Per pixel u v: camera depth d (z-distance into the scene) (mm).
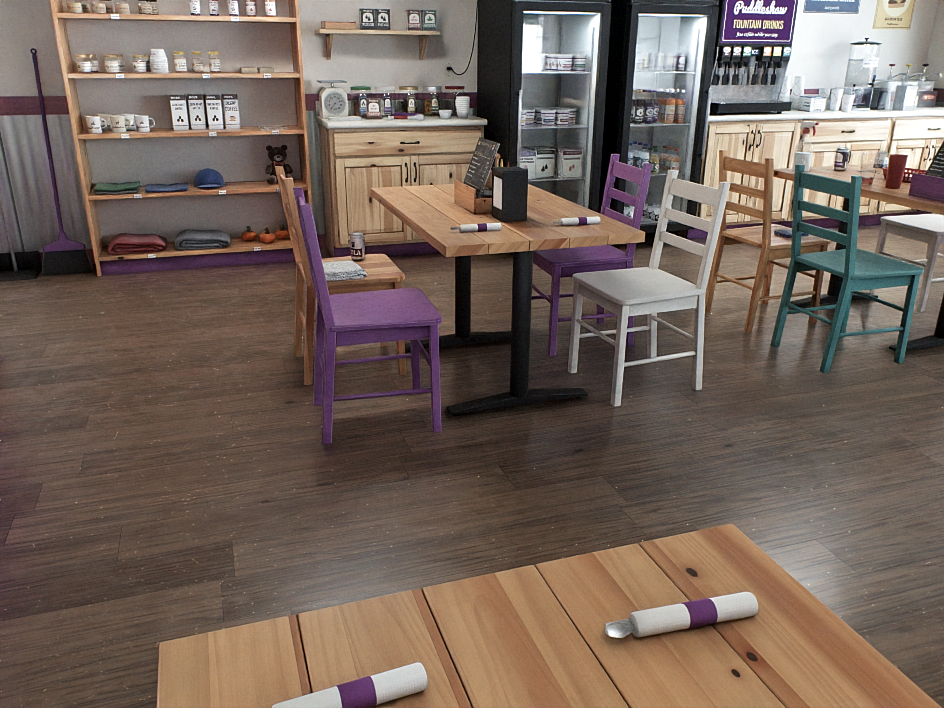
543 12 4968
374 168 5165
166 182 5215
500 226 2865
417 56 5485
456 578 2183
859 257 3727
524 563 2249
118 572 2196
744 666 859
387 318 2840
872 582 2183
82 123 4939
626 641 894
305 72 5286
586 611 941
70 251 4984
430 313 2897
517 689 826
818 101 6065
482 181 3157
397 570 2214
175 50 4968
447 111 5230
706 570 1016
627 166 3754
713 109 5718
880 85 6820
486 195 3294
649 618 893
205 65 5051
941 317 3860
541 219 3070
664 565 1025
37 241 5109
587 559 1036
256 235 5374
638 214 3644
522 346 3109
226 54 5068
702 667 857
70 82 4644
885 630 2003
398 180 5241
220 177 5152
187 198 5291
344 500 2552
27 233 5070
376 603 951
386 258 3638
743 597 925
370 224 5278
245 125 5251
